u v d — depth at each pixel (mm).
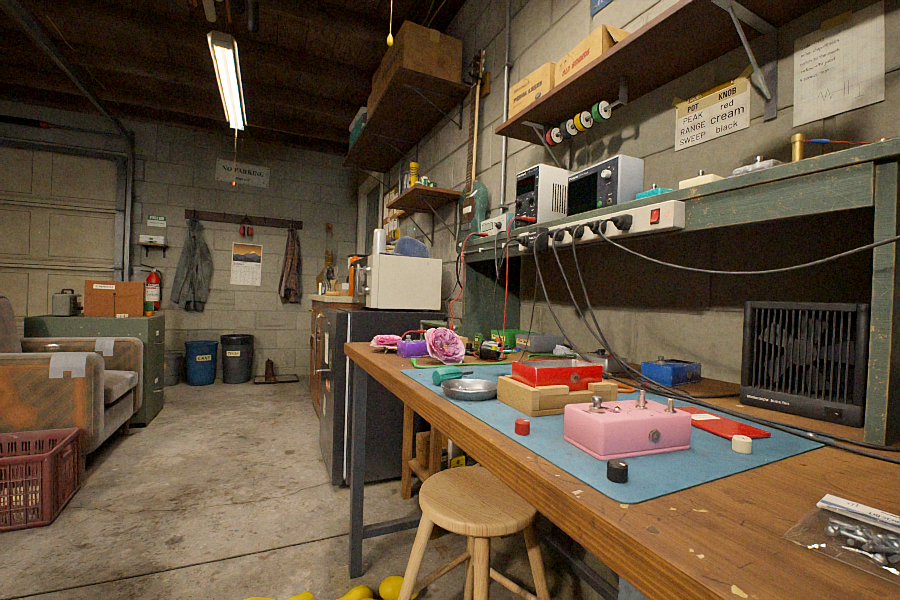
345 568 1290
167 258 3758
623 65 912
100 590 1126
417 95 2042
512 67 1640
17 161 3241
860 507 293
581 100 1084
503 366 910
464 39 2068
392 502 1727
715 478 350
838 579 220
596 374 579
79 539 1351
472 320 1441
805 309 567
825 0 676
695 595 222
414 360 891
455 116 2154
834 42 674
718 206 615
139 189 3645
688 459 392
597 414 407
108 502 1602
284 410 3006
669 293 968
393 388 767
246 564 1283
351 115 3570
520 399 545
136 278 3655
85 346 2209
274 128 3846
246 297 4065
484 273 1458
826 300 685
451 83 1935
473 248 1359
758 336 632
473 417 519
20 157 3249
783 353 625
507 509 872
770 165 616
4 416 1597
